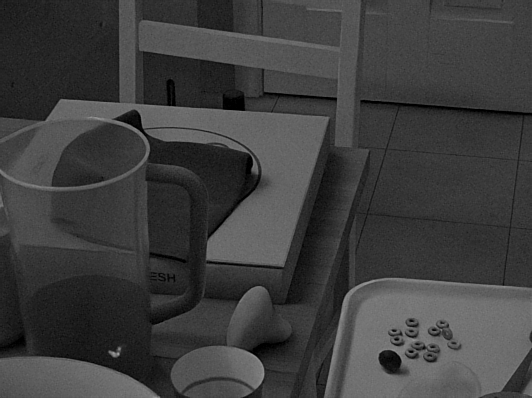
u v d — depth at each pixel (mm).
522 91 3372
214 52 2224
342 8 2109
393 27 3362
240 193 1466
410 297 1442
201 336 1334
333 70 2160
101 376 1127
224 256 1372
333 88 3477
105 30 2718
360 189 1606
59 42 2576
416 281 1443
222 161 1480
